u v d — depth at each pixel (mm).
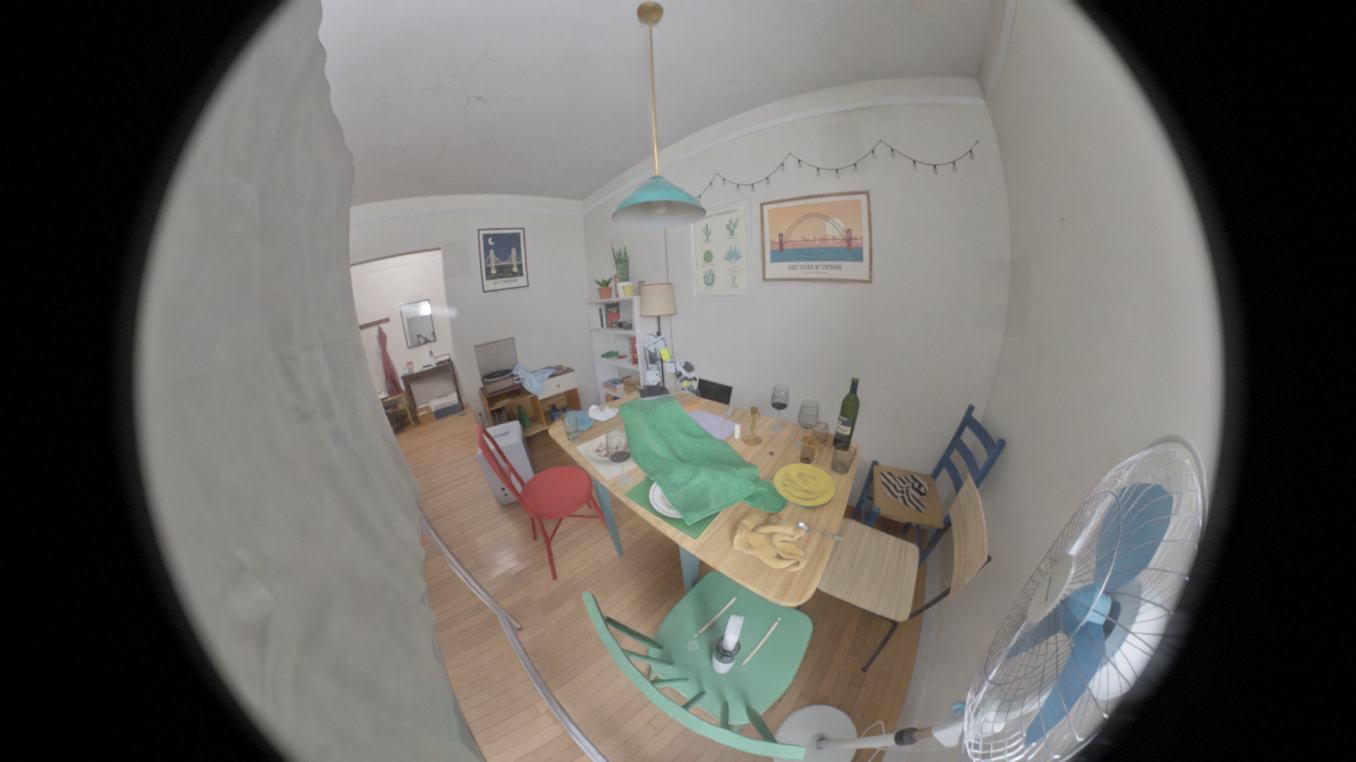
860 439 1302
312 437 129
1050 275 273
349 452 211
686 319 1989
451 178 1259
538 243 2301
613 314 2452
